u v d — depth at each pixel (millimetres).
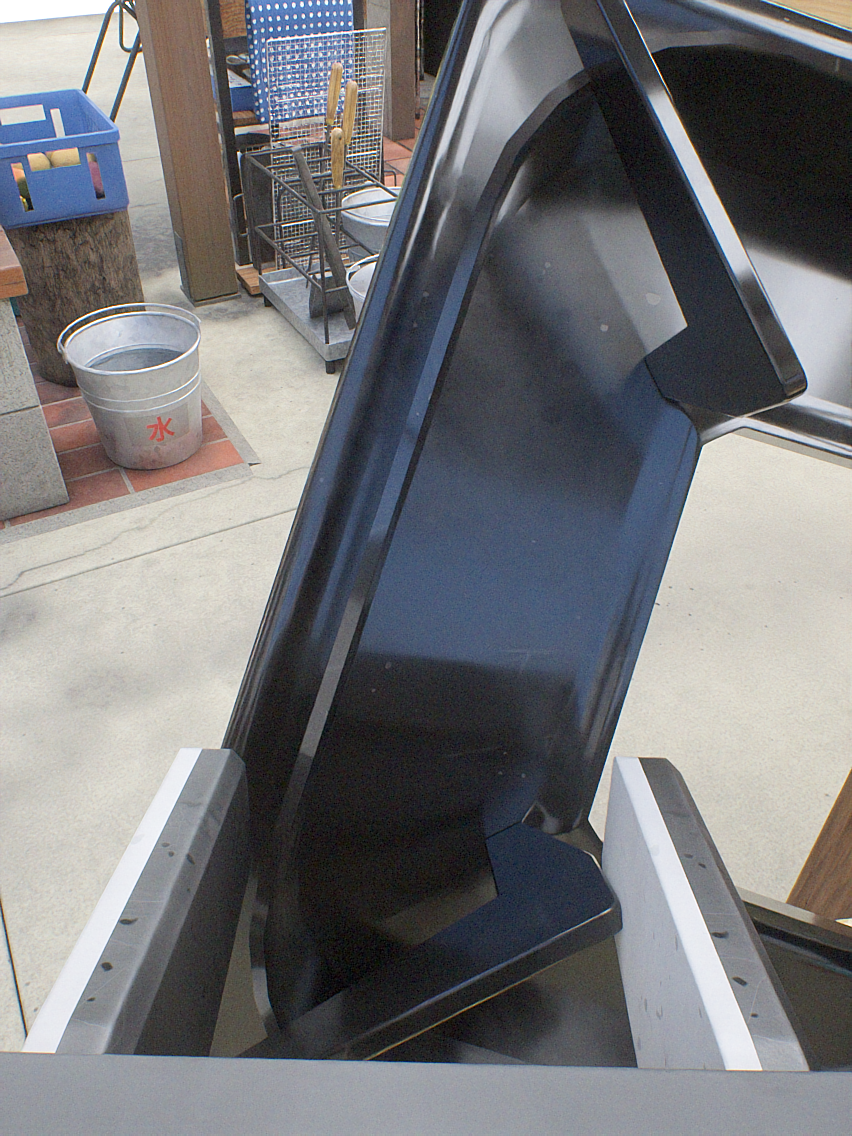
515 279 163
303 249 2530
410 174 159
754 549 1648
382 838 166
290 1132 61
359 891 167
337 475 160
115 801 1239
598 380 164
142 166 3275
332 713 133
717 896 99
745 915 98
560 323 163
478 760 166
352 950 167
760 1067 78
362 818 166
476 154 162
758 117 144
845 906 681
